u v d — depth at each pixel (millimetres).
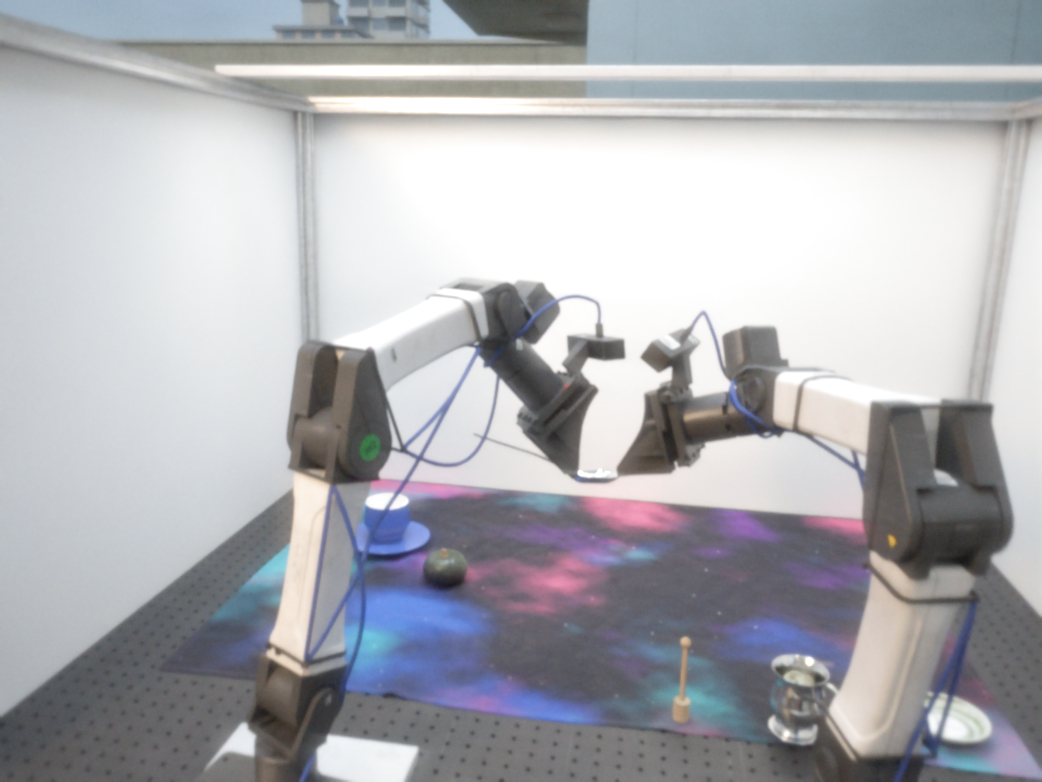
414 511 1695
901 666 689
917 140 1544
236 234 1503
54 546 1089
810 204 1600
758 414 890
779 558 1518
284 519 1639
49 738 978
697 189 1630
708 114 1568
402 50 9205
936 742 720
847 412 743
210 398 1450
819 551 1552
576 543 1560
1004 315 1544
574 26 6339
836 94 1937
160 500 1320
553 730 1016
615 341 1012
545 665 1154
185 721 1015
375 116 1706
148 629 1222
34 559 1054
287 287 1723
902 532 636
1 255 970
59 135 1051
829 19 1902
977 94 1925
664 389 1002
